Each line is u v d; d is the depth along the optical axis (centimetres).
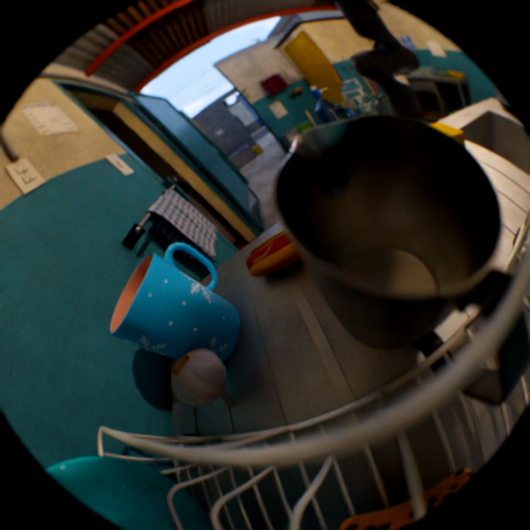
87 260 21.2
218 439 10.3
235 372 16.9
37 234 12.1
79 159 24.3
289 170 6.5
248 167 438.7
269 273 20.6
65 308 14.2
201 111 394.7
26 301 8.2
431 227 7.9
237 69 163.2
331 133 6.5
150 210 36.2
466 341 6.3
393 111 33.4
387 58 15.3
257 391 14.3
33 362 6.0
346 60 106.2
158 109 107.5
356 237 12.8
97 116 101.1
